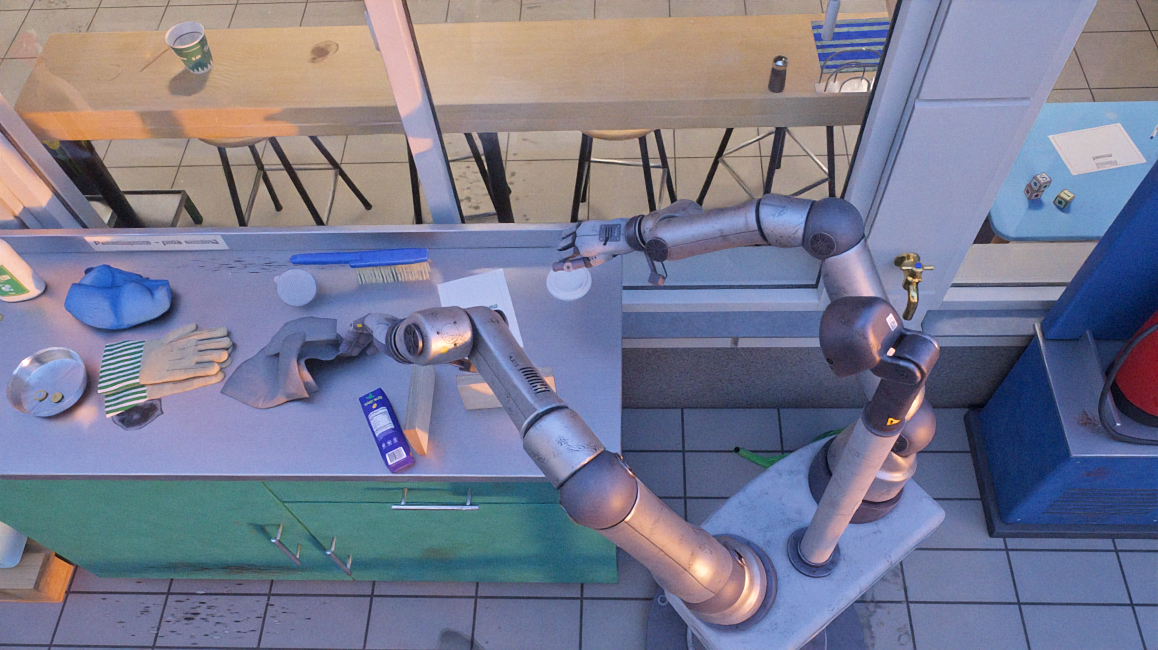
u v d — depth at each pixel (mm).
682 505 2465
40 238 1916
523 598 2352
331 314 1834
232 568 2230
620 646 2275
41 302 1889
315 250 1925
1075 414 1986
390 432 1639
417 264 1842
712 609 1339
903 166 1729
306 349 1749
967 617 2268
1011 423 2271
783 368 2412
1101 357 2058
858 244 1326
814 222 1320
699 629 1509
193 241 1910
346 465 1652
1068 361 2057
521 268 1870
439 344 1148
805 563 1536
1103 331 2047
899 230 1896
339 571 2229
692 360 2388
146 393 1753
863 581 1528
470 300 1832
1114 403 1941
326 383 1748
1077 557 2333
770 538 1574
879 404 1060
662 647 2223
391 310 1831
